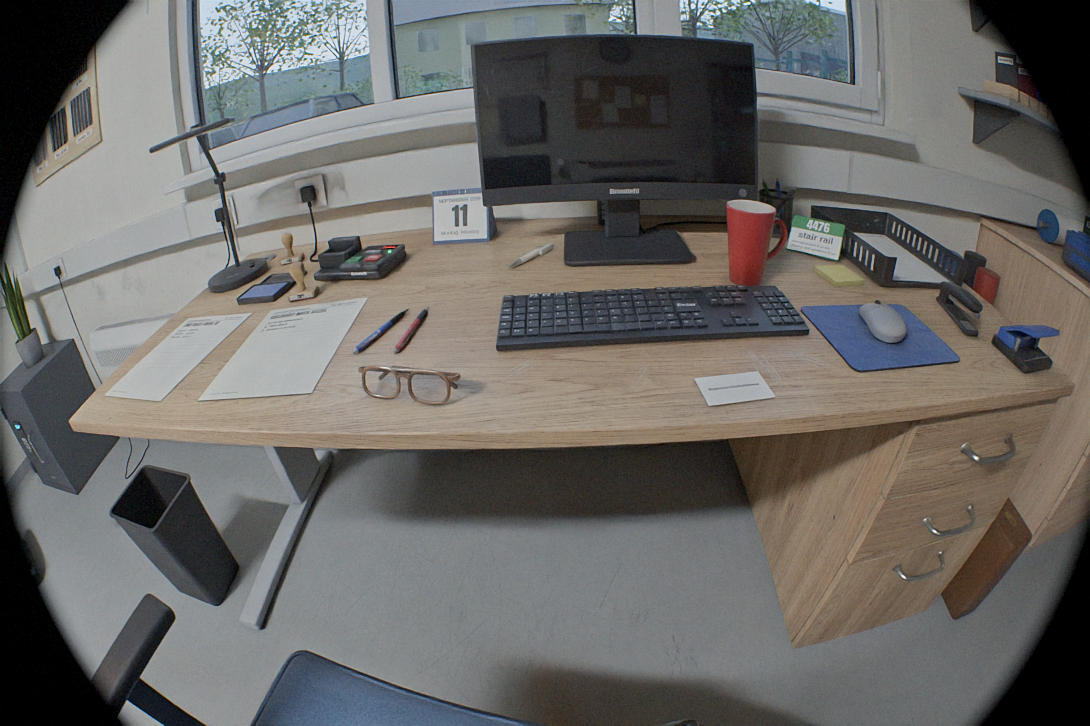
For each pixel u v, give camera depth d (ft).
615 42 2.568
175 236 3.809
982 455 1.921
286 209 3.737
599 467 4.999
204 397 2.025
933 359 1.906
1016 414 1.773
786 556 3.312
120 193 3.643
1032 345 1.846
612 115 2.793
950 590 2.905
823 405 1.733
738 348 2.117
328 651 3.244
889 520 2.150
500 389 1.967
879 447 2.140
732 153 2.858
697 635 3.308
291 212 3.754
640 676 3.068
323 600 3.677
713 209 3.870
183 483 3.393
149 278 4.215
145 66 2.929
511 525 4.421
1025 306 3.074
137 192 3.666
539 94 2.744
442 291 2.822
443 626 3.519
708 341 2.181
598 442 1.763
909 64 2.926
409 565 4.046
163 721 1.094
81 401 4.765
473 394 1.949
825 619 2.712
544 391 1.939
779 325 2.194
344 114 3.570
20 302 3.749
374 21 3.135
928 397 1.696
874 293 2.557
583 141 2.877
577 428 1.742
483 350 2.229
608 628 3.454
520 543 4.238
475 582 3.893
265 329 2.605
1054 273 2.583
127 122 3.224
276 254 3.921
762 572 3.717
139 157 3.461
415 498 4.746
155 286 4.270
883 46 2.972
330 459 5.158
